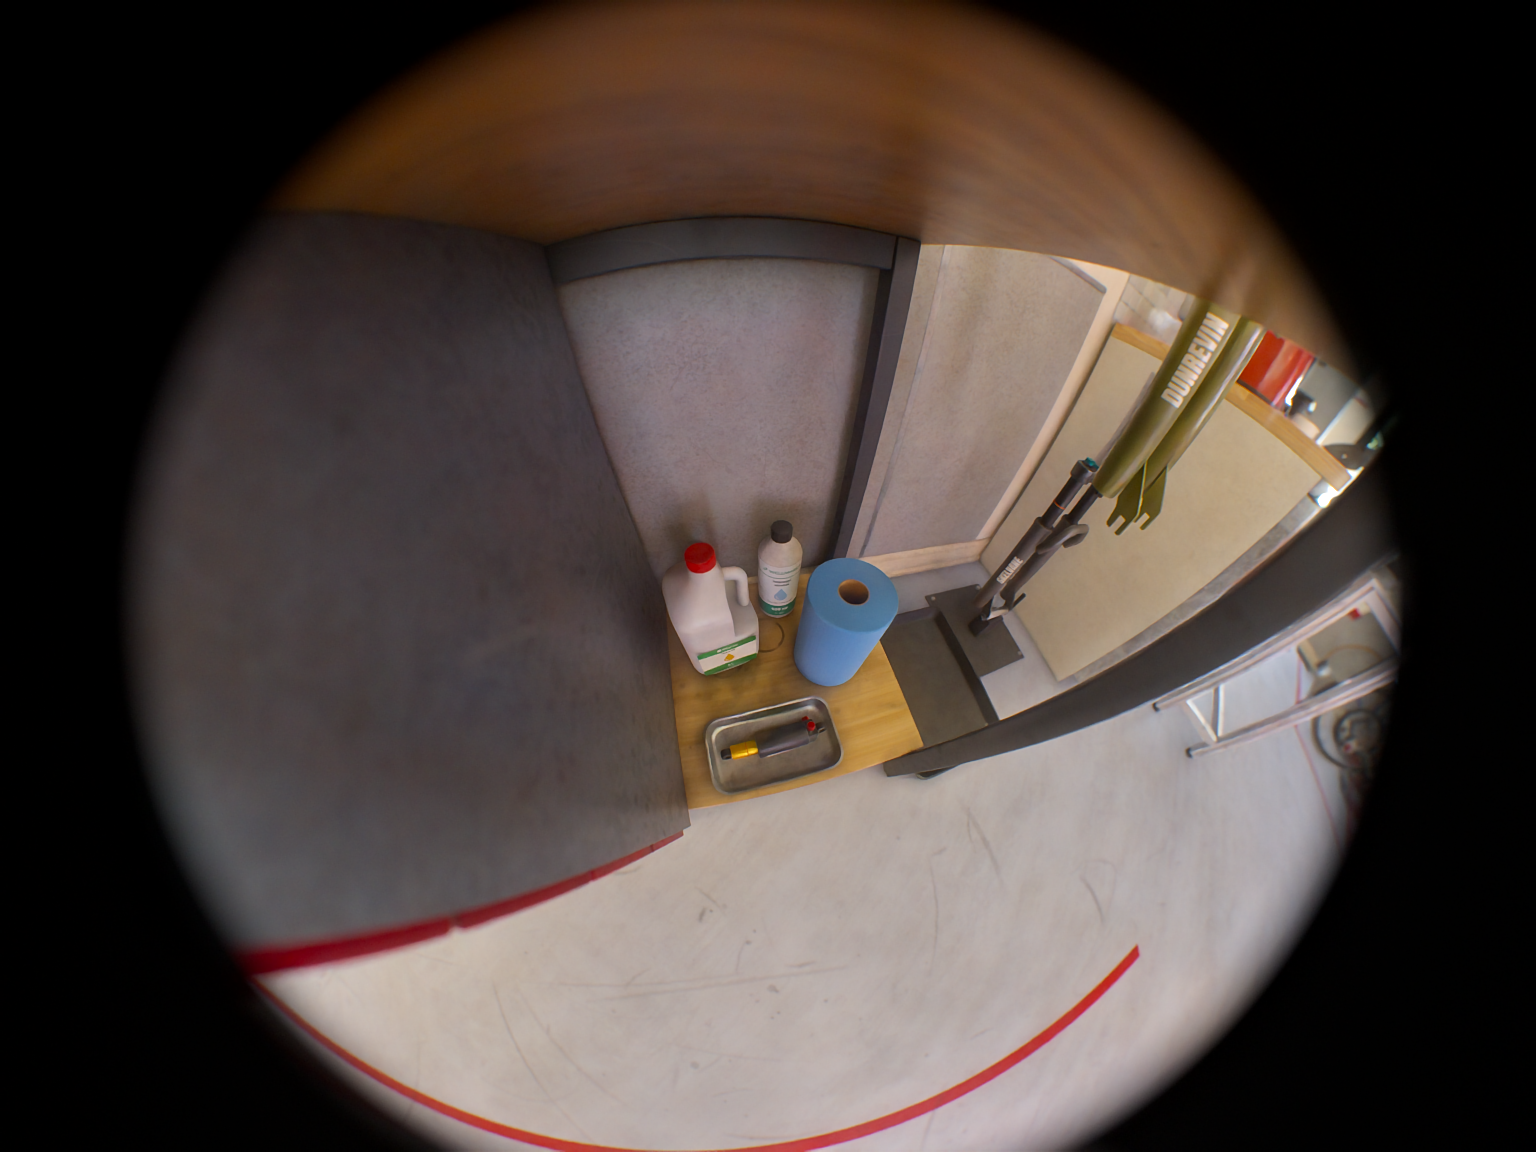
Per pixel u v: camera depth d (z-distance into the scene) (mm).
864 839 568
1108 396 422
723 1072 231
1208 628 87
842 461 620
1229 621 73
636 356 371
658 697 498
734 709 599
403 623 85
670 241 220
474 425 135
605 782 236
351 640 59
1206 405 119
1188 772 466
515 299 155
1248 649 60
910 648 852
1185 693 514
